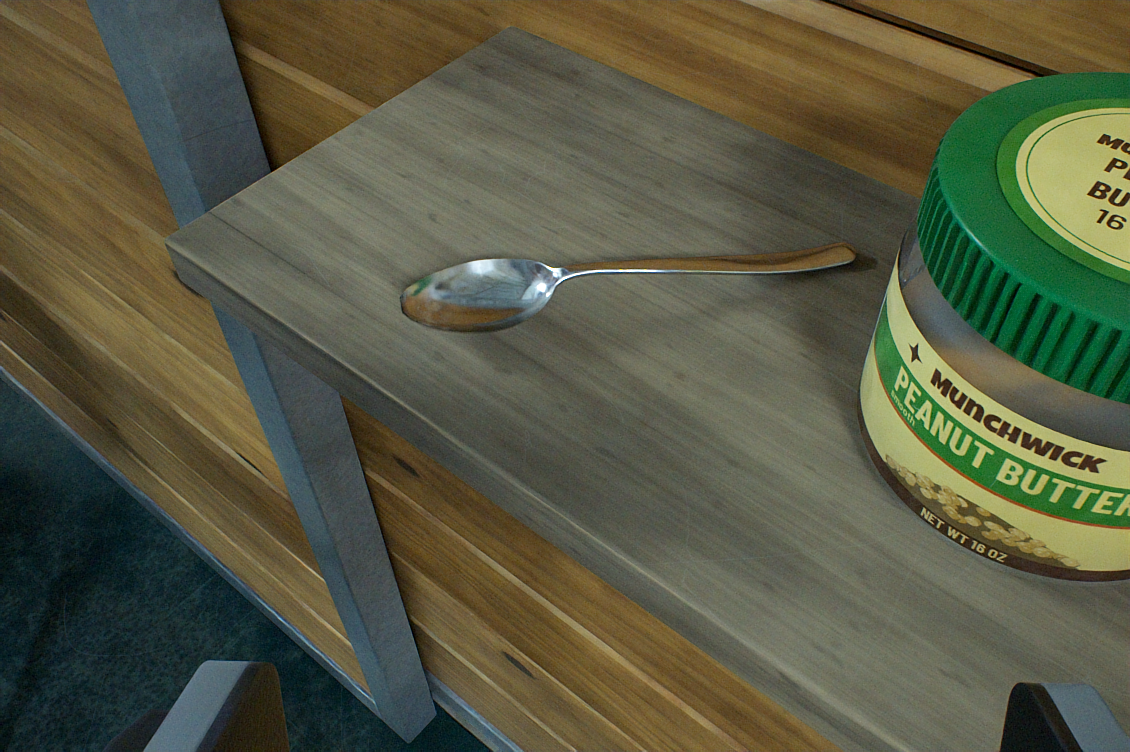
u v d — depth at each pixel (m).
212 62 0.501
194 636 1.249
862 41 0.306
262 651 1.234
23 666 1.228
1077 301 0.178
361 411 0.793
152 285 0.712
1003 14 0.274
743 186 0.331
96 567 1.318
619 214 0.323
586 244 0.314
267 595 1.167
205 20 0.487
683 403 0.270
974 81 0.291
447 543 0.847
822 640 0.224
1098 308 0.176
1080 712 0.097
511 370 0.280
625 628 0.709
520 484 0.254
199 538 1.237
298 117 0.569
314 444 0.719
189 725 0.097
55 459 1.438
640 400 0.271
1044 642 0.223
